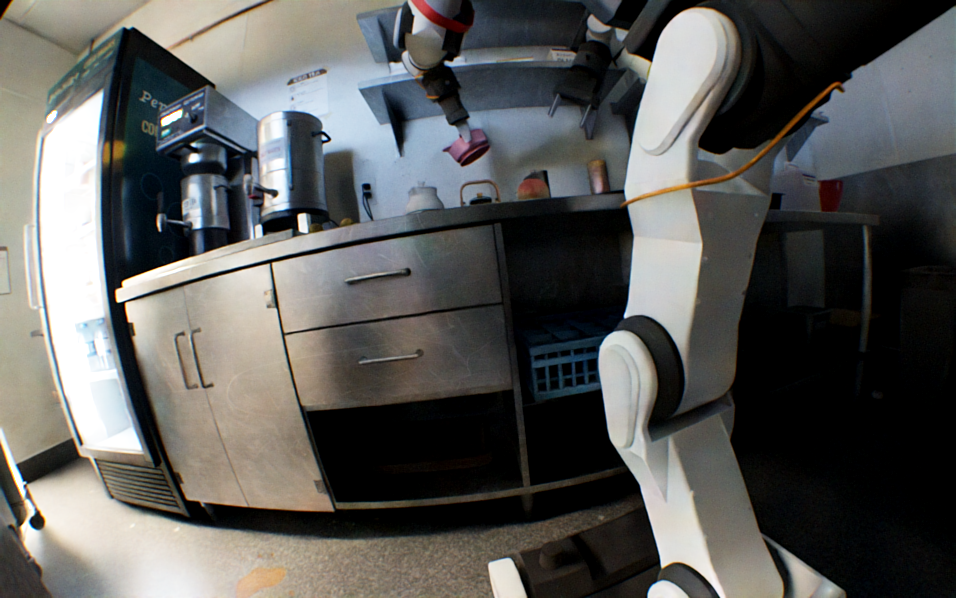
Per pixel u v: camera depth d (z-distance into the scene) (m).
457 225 0.672
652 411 0.339
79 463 1.020
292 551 0.734
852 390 0.982
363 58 1.129
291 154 0.817
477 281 0.703
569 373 0.817
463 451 0.979
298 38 1.086
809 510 0.548
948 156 0.479
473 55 1.151
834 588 0.176
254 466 0.744
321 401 0.725
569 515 0.835
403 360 0.720
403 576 0.667
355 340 0.708
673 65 0.195
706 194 0.241
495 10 0.910
